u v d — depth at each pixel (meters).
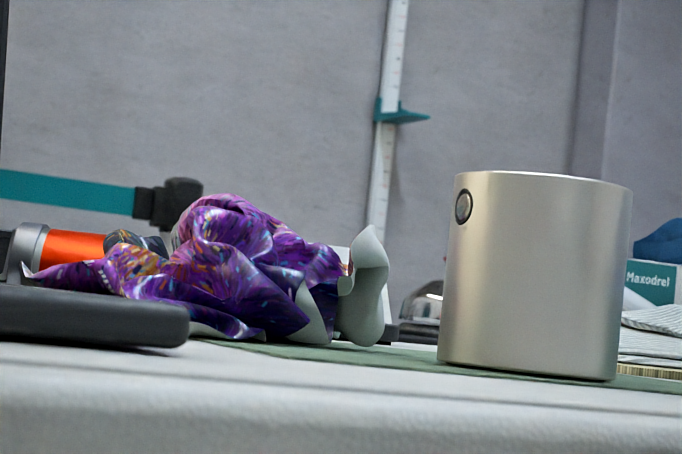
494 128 4.684
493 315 0.397
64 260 0.541
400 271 4.507
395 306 4.497
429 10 4.567
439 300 0.976
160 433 0.221
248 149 4.257
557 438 0.259
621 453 0.265
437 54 4.580
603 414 0.272
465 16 4.633
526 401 0.271
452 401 0.257
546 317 0.393
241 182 4.245
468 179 0.411
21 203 3.926
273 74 4.299
